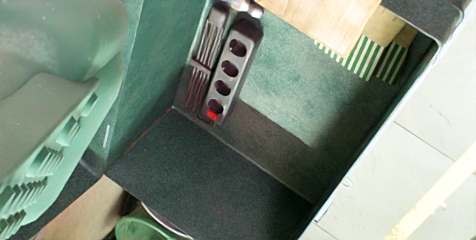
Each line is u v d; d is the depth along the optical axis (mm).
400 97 905
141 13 1018
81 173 1339
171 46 1246
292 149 1383
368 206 1969
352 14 560
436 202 1816
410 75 1081
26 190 58
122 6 77
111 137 1243
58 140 65
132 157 1392
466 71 1531
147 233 2127
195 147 1454
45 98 62
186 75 1420
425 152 1735
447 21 799
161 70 1281
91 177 1339
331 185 1281
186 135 1467
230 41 1241
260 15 1192
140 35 1070
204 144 1466
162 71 1291
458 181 1732
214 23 1257
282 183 1459
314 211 1242
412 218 1900
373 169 1869
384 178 1867
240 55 1250
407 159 1781
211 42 1306
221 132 1472
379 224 1990
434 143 1702
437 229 1876
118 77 77
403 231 1951
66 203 1289
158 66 1250
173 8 1131
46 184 77
